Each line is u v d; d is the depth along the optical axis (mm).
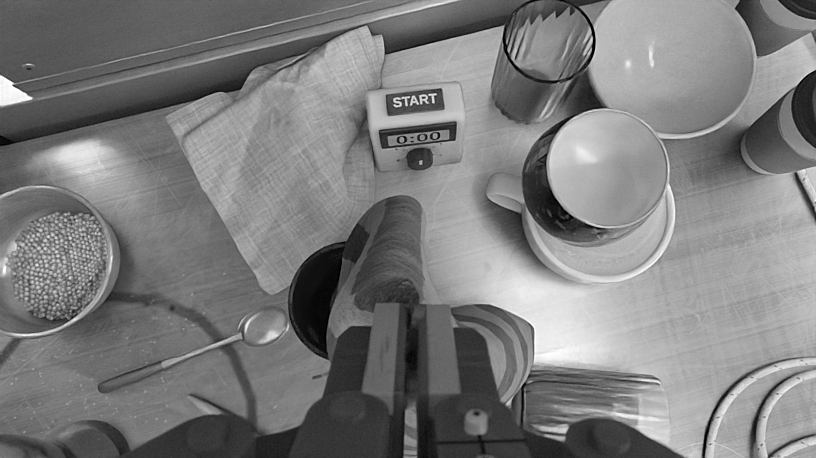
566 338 495
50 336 493
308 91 486
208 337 494
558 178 440
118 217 511
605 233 379
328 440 84
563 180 440
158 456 80
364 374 102
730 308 501
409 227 273
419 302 138
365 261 216
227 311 498
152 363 490
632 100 522
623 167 438
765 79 537
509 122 528
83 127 526
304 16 484
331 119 488
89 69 478
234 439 84
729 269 506
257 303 499
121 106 531
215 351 492
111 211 512
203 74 513
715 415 481
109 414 483
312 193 485
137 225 510
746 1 487
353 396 91
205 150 498
